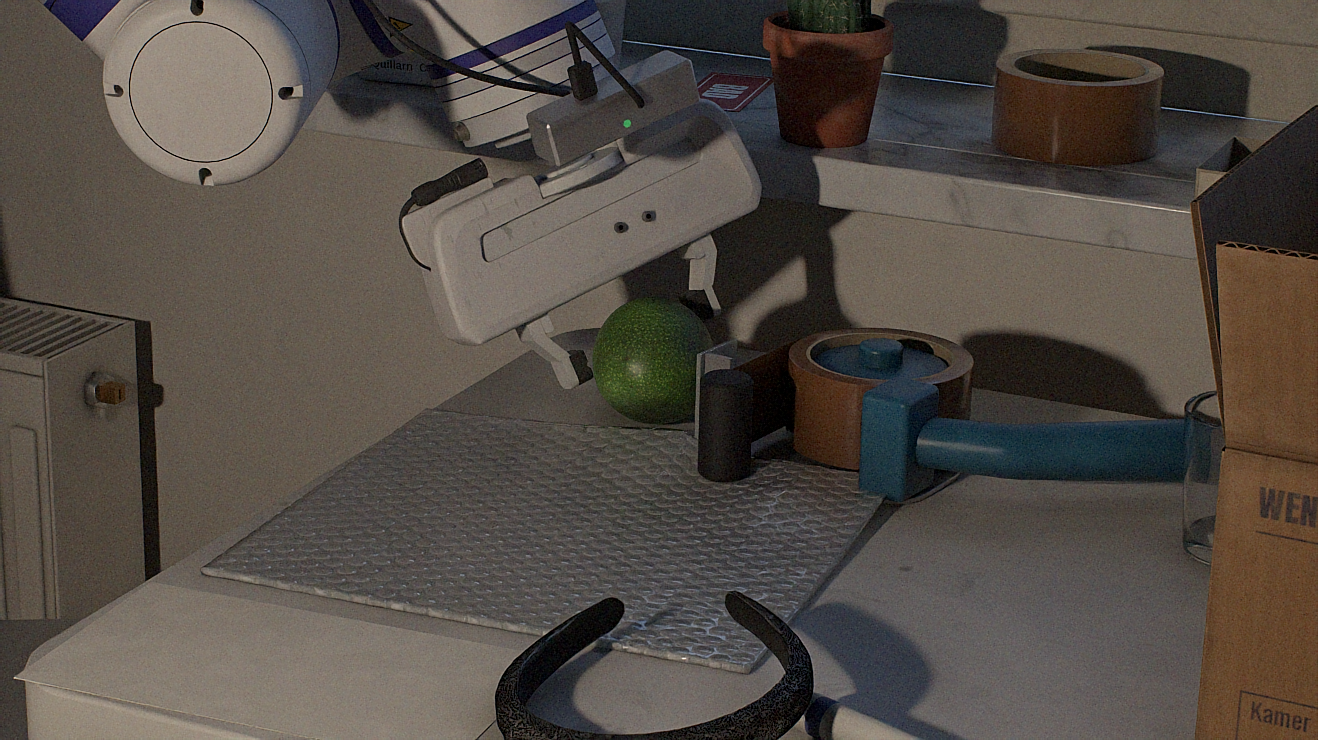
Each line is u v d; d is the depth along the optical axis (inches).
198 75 53.64
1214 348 42.64
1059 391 66.79
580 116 56.83
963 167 64.57
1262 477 42.58
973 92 71.67
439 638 50.67
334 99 70.38
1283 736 43.65
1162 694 49.20
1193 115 69.85
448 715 47.73
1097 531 56.29
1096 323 65.89
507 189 60.14
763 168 65.83
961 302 67.21
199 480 78.77
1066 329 66.26
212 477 78.54
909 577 53.85
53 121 77.28
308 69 54.44
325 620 51.30
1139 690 49.33
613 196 61.25
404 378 74.77
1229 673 43.76
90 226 77.80
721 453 57.62
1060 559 54.87
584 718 47.78
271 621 51.21
